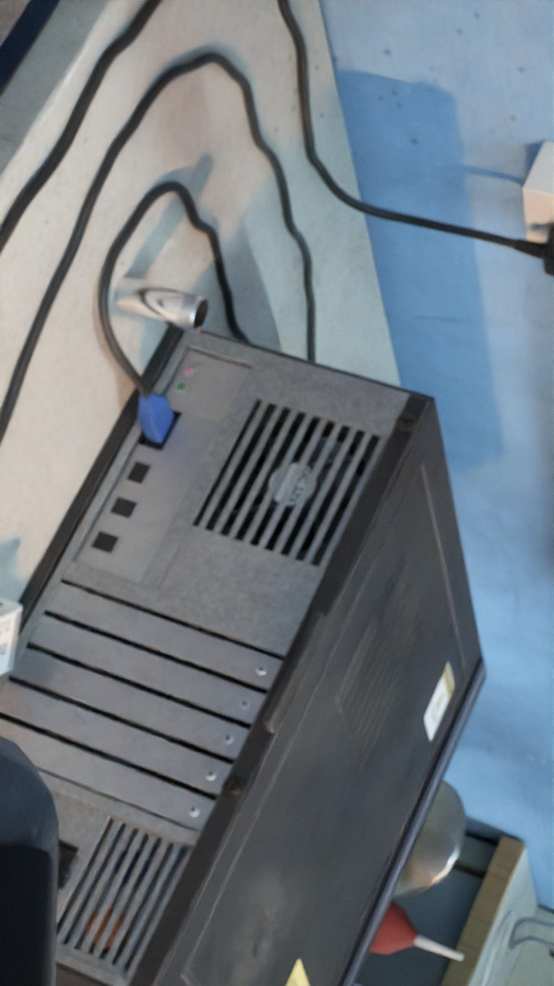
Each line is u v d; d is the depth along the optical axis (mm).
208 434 1120
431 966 2631
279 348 1340
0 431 993
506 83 1238
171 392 1139
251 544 1184
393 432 1092
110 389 1112
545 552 1822
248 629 1048
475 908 2608
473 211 1380
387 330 1549
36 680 1055
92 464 1119
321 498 1082
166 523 1095
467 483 1765
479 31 1205
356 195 1392
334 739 1119
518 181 1325
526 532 1802
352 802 1198
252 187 1214
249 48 1149
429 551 1190
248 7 1130
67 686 1050
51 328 1024
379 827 1281
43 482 1068
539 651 2040
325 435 1125
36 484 1061
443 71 1255
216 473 1101
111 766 1022
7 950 71
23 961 71
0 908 73
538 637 2008
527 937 2811
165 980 966
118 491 1111
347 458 1096
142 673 1047
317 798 1123
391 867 1342
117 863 1004
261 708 1021
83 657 1057
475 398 1619
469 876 2685
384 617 1137
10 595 1072
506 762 2397
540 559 1840
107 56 983
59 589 1081
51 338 1027
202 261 1177
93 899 991
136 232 1083
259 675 1034
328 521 1074
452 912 2664
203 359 1147
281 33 1185
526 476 1703
